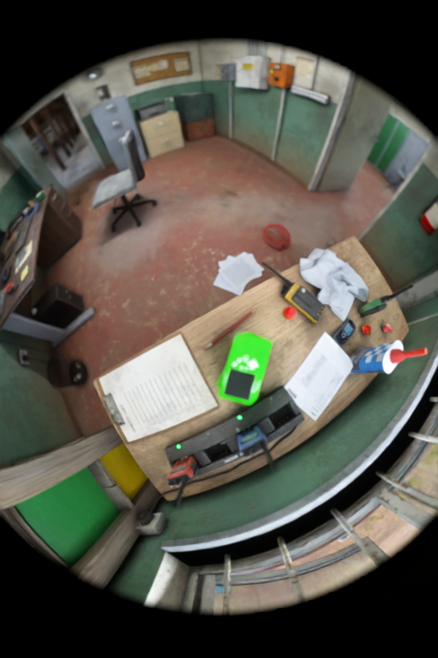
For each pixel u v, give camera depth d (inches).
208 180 64.65
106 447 16.91
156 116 47.95
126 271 55.97
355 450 11.07
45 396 37.87
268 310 19.85
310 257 21.09
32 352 39.93
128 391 18.33
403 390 12.19
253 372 12.78
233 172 65.79
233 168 66.68
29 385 32.91
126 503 12.48
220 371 18.72
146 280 54.84
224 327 19.63
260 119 46.48
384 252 45.85
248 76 19.92
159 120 49.67
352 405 18.50
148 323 51.93
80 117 27.06
